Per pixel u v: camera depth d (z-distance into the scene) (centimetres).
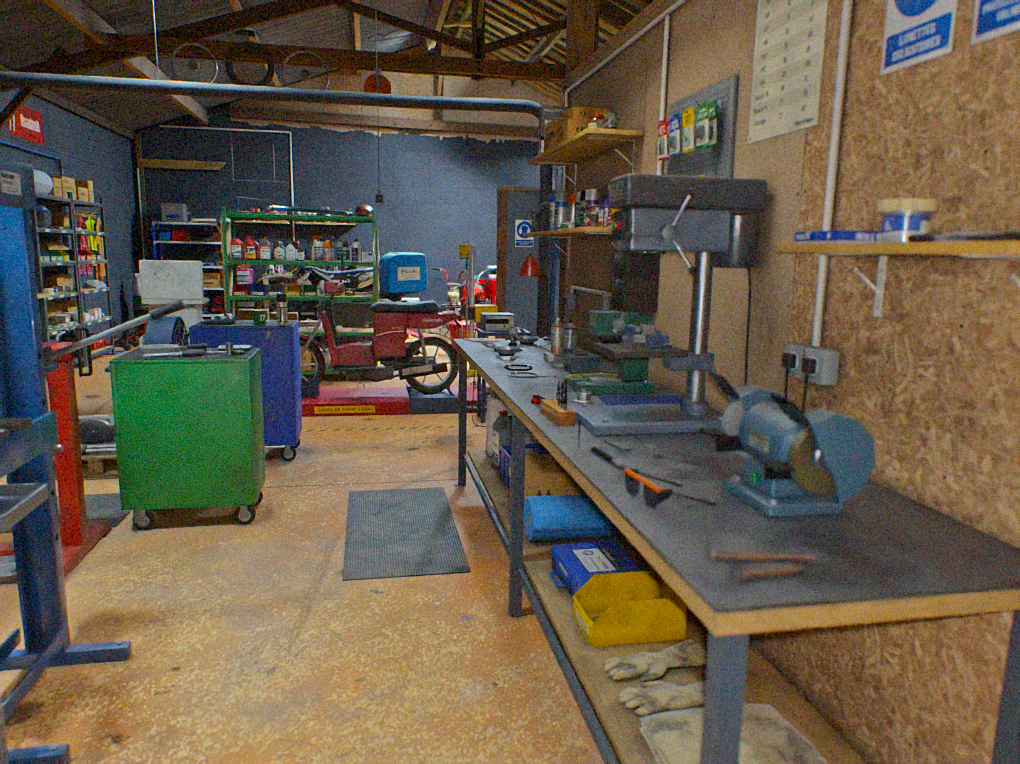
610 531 303.2
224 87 555.9
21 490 224.6
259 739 212.4
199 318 672.9
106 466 453.4
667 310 290.0
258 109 1217.2
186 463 360.6
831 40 185.8
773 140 212.9
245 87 559.1
